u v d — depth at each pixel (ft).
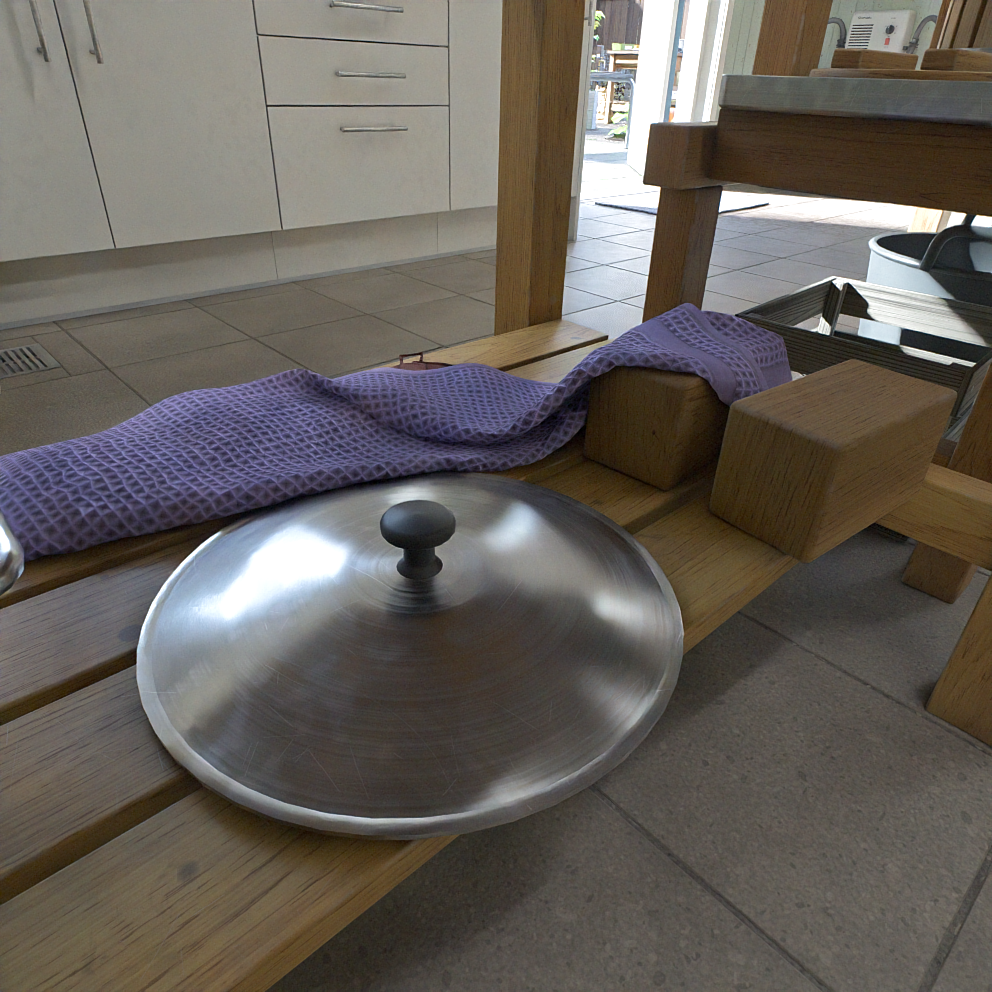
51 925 0.844
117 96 4.782
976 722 2.102
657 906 1.663
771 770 2.003
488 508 1.532
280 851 0.933
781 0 2.913
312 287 6.281
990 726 2.075
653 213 10.189
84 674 1.199
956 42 3.132
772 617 2.578
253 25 5.171
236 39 5.132
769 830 1.842
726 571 1.498
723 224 9.699
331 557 1.340
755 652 2.418
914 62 2.599
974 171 2.208
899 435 1.519
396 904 1.649
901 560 2.915
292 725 1.037
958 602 2.687
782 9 2.922
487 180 7.186
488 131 6.954
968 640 2.038
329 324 5.370
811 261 7.827
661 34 12.696
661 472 1.752
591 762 1.032
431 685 1.088
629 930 1.615
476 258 7.447
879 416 1.498
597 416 1.829
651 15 13.753
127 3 4.618
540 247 2.817
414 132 6.408
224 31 5.060
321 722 1.037
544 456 1.865
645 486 1.801
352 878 0.905
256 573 1.319
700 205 2.908
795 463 1.461
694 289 3.132
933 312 3.570
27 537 1.433
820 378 1.682
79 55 4.557
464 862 1.742
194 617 1.245
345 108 5.885
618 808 1.891
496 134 7.033
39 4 4.326
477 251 7.734
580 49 2.554
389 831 0.930
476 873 1.719
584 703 1.101
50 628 1.285
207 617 1.235
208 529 1.606
